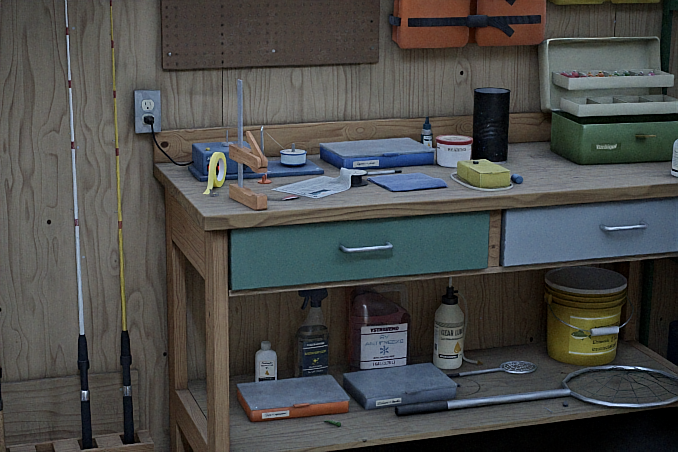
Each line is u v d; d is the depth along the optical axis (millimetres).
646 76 3879
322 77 3834
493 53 3985
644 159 3801
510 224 3462
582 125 3730
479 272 3488
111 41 3518
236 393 3805
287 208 3246
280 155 3826
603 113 3797
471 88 3990
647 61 4075
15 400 3757
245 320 3943
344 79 3857
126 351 3662
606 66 4043
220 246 3244
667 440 4163
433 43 3799
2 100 3565
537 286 4231
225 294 3279
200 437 3533
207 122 3759
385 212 3317
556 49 4002
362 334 3910
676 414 4363
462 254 3439
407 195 3390
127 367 3674
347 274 3350
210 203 3285
